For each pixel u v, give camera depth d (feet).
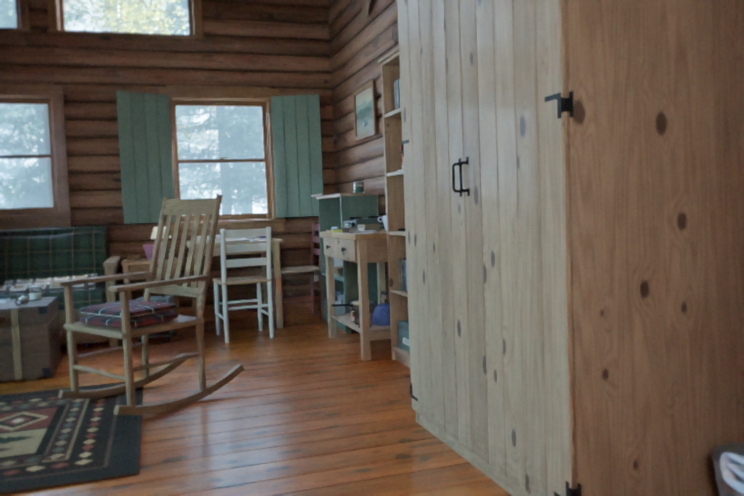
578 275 5.903
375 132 16.992
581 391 5.963
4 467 8.519
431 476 7.775
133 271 17.920
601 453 6.056
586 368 5.969
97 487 7.829
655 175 6.108
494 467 7.360
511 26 6.525
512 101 6.583
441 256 8.414
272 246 18.129
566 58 5.819
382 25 16.340
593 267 5.947
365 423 9.799
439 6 8.072
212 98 19.839
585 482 6.017
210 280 20.048
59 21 18.624
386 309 14.597
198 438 9.421
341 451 8.697
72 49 18.695
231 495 7.461
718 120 6.301
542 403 6.358
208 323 19.488
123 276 11.847
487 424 7.476
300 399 11.198
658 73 6.071
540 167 6.174
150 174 18.950
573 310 5.921
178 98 19.546
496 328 7.145
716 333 6.400
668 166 6.148
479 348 7.550
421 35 8.640
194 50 19.653
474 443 7.803
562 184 5.859
